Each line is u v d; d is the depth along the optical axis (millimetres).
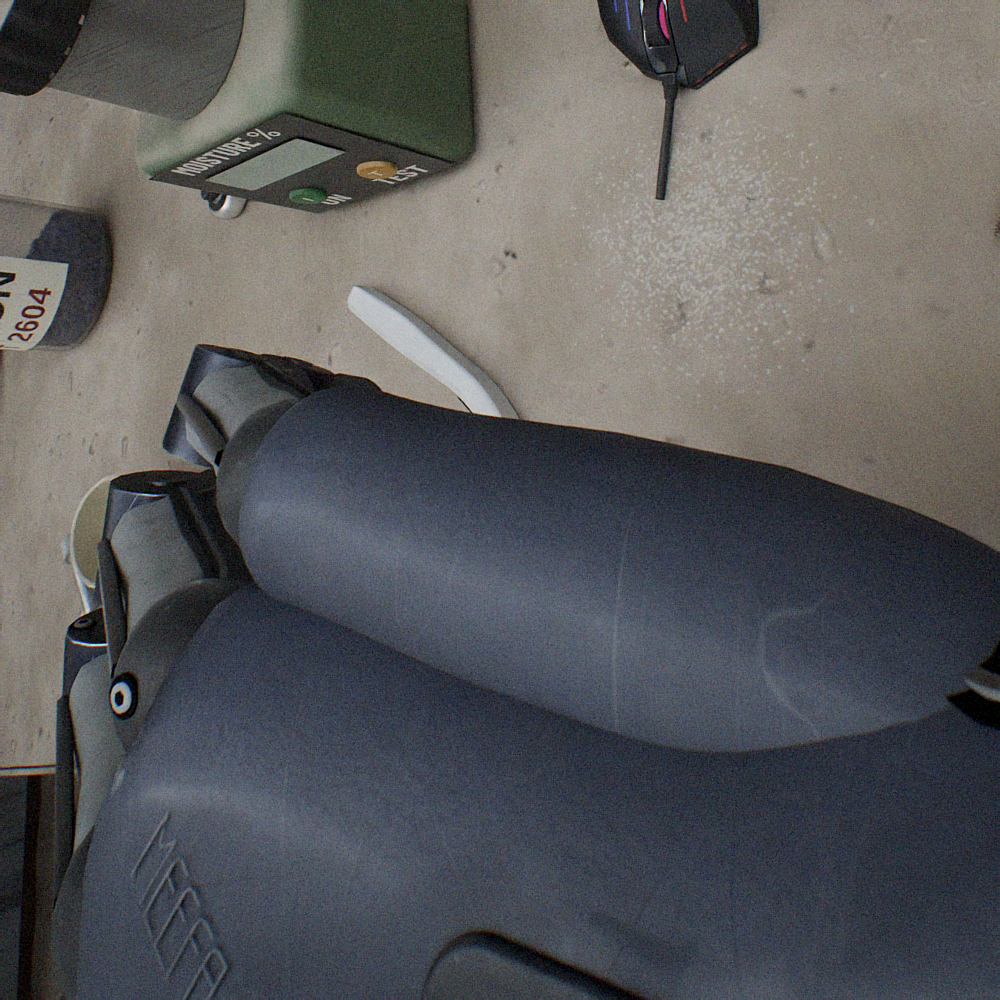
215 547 92
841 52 242
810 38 249
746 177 254
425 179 351
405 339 322
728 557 54
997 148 210
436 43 325
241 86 276
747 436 236
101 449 489
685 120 272
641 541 57
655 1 264
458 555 61
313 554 67
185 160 308
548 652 56
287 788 58
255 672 66
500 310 308
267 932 55
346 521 66
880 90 232
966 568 52
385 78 298
